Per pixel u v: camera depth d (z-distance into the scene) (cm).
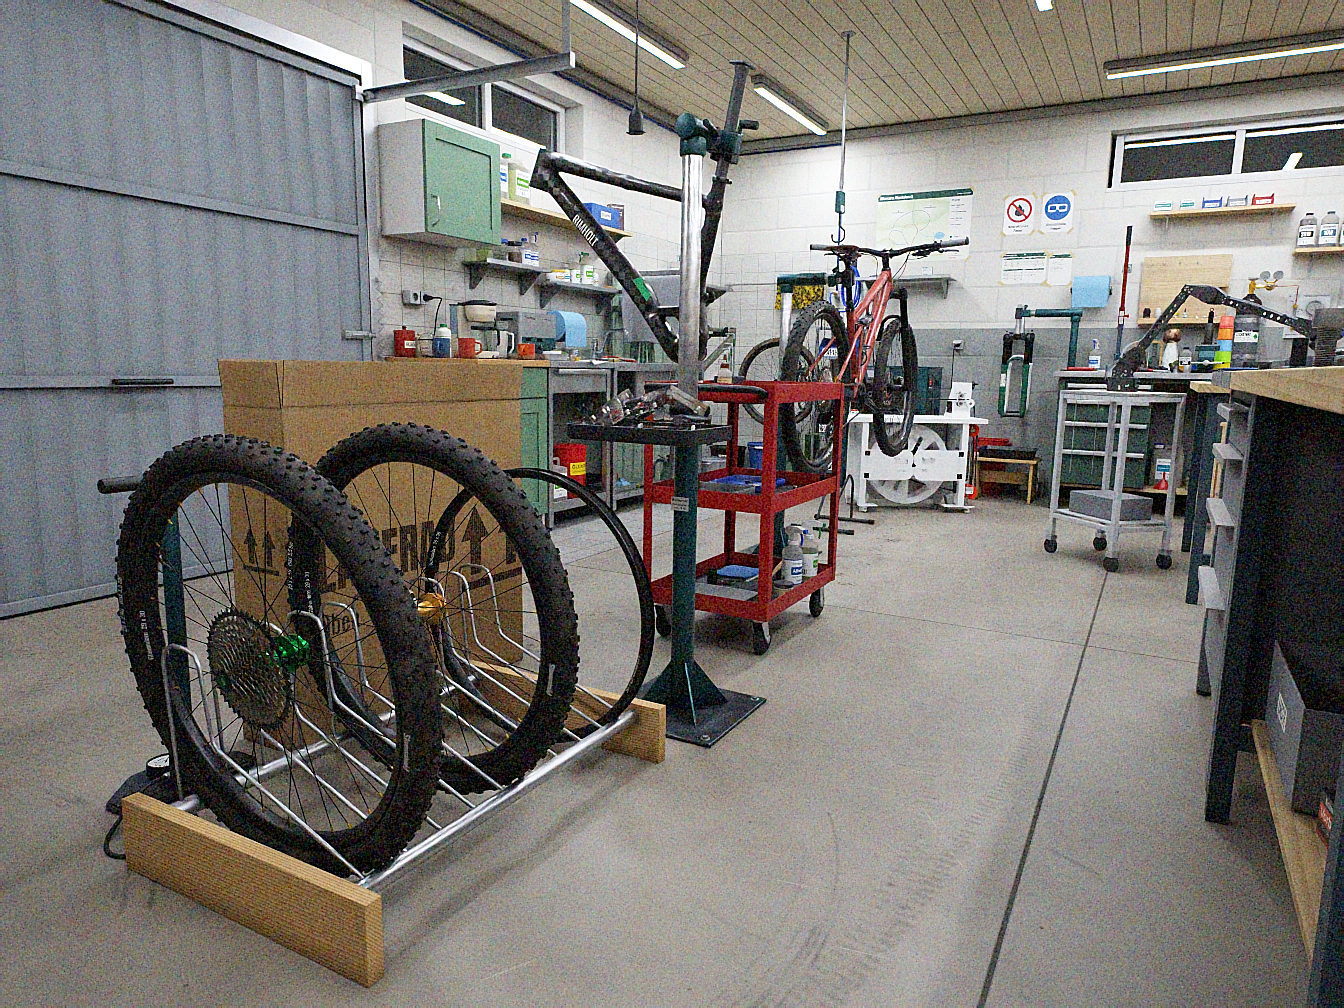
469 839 163.4
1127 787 189.4
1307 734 133.9
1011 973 130.3
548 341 495.4
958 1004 123.7
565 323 517.4
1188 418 584.2
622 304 569.7
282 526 187.5
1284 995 127.3
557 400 552.4
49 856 155.9
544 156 243.1
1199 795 186.6
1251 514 165.5
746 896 147.6
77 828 165.2
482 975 127.5
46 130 291.2
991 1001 124.5
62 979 125.6
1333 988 69.5
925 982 128.0
